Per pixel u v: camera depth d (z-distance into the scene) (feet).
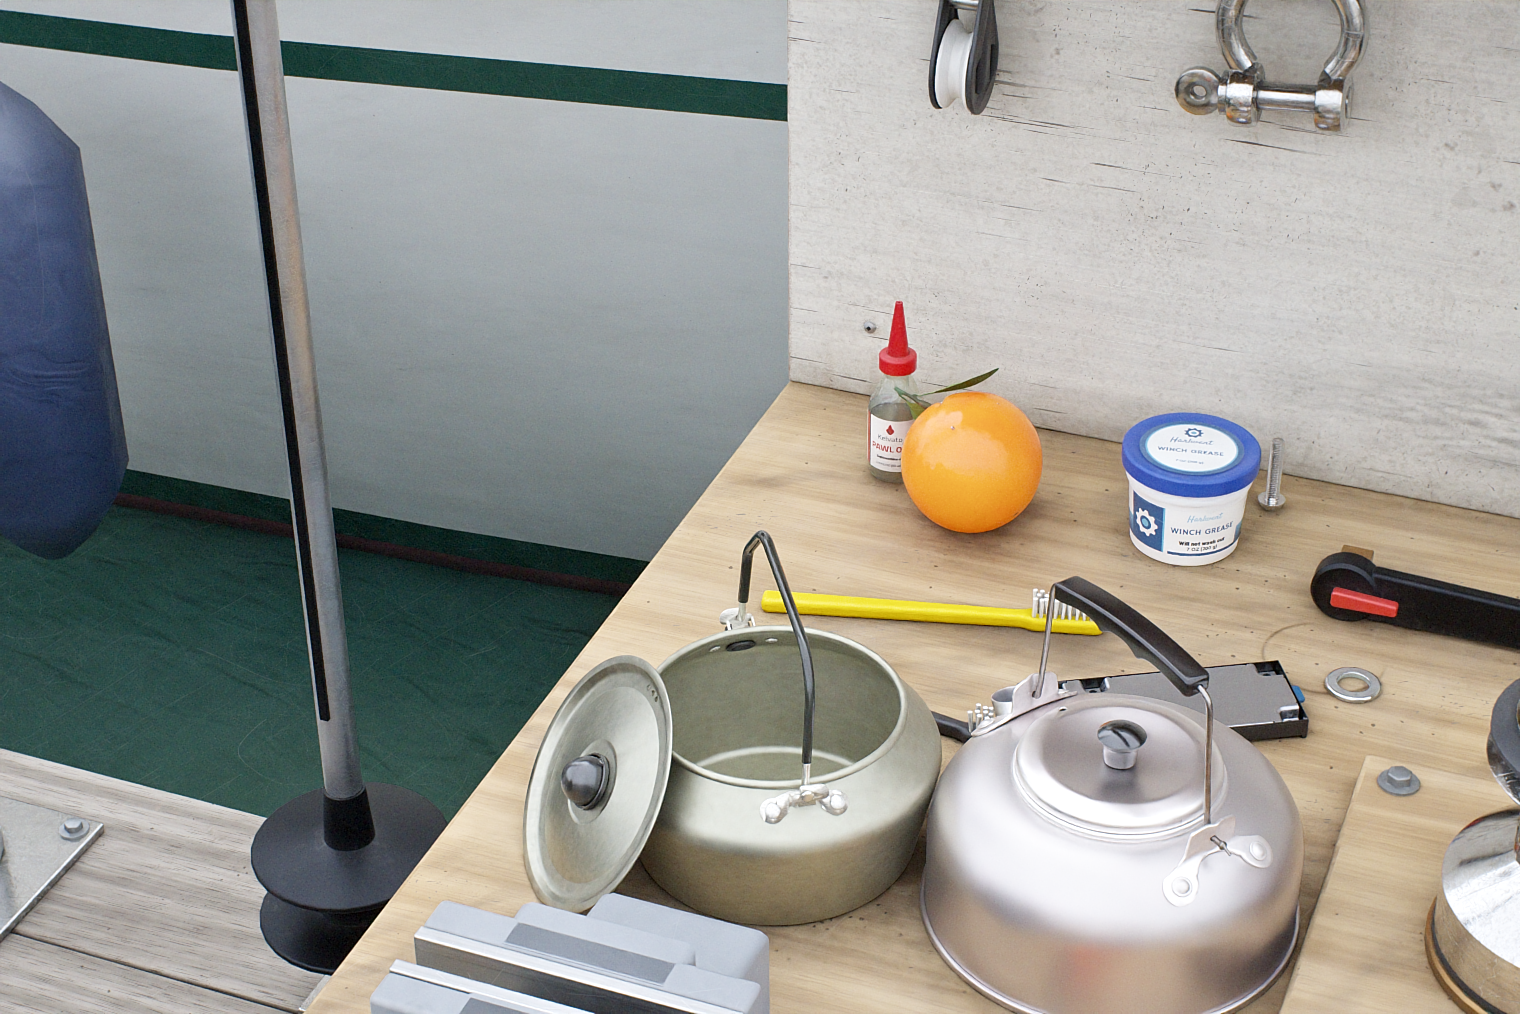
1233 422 5.101
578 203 9.715
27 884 6.039
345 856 5.458
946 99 5.003
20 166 9.359
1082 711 4.184
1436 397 5.114
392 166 9.855
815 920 4.213
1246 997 4.055
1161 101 5.015
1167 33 4.942
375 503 12.349
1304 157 4.966
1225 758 4.147
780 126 9.042
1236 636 4.866
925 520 5.199
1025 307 5.349
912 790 4.172
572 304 10.279
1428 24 4.751
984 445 4.988
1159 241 5.164
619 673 4.304
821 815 4.091
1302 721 4.591
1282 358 5.194
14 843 6.160
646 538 11.909
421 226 10.110
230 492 12.744
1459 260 4.955
